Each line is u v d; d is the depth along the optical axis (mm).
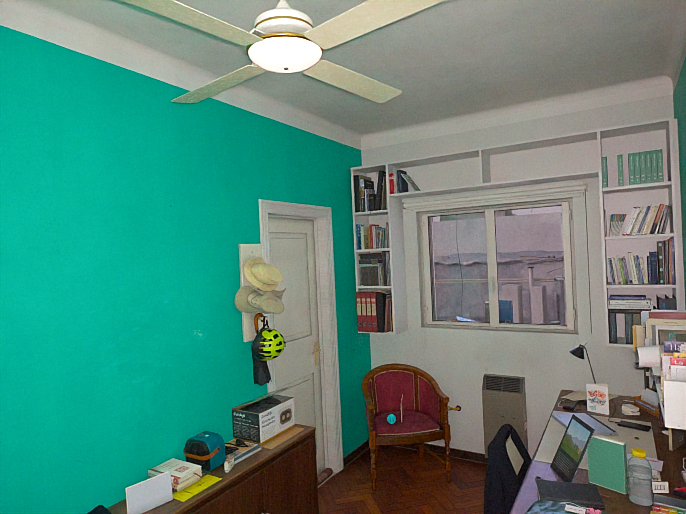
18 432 1883
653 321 2452
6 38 1899
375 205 4108
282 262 3561
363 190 4173
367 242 4233
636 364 2193
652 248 3279
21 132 1934
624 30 2481
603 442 2074
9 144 1894
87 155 2170
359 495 3511
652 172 3050
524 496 2034
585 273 3506
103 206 2228
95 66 2220
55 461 2000
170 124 2579
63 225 2065
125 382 2291
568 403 3191
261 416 2788
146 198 2431
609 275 3421
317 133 3834
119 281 2284
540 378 3693
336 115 3756
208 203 2795
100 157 2224
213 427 2763
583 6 2209
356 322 4271
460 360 4026
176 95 2621
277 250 3515
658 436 2588
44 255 1993
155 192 2480
